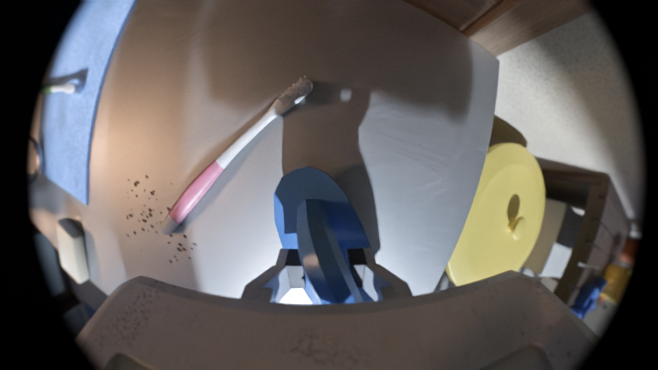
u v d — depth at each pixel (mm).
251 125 149
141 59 127
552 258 430
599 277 279
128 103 131
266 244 159
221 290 159
